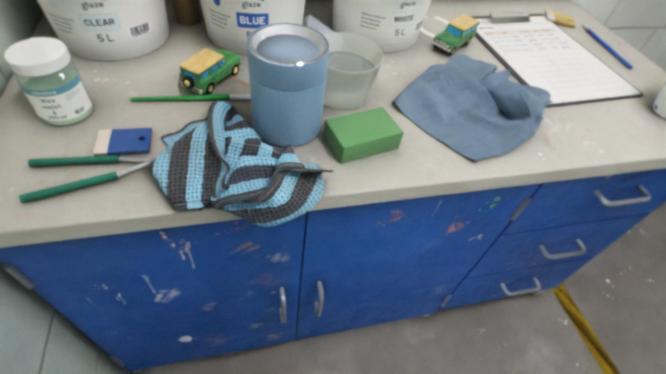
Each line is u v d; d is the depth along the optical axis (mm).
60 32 581
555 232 783
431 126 581
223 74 588
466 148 554
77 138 498
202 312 709
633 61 786
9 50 452
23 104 529
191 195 431
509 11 885
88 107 517
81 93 499
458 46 726
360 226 593
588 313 1160
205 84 560
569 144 590
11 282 522
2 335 492
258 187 435
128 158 473
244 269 618
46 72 451
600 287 1224
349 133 508
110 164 475
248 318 779
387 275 764
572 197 677
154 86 582
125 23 575
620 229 850
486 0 913
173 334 759
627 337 1123
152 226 449
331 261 663
